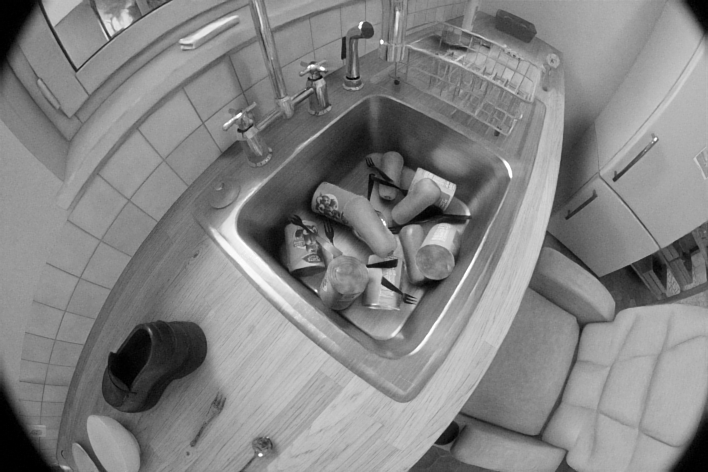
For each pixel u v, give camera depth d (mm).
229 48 279
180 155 348
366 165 648
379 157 661
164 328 218
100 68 180
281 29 347
